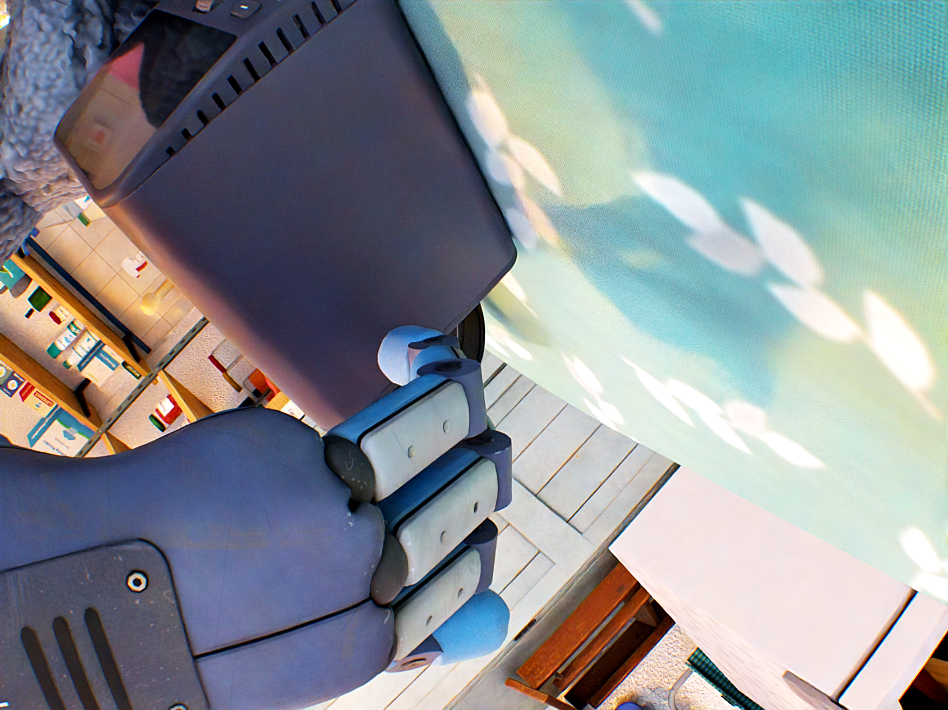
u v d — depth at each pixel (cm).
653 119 12.6
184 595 9.8
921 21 6.8
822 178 10.4
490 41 14.5
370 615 11.9
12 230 24.1
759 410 18.6
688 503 95.6
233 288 16.0
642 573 93.3
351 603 11.5
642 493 146.8
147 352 297.7
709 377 19.5
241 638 10.5
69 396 269.1
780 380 16.5
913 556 17.4
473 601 16.4
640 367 23.0
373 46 15.2
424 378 14.3
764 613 76.3
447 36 15.6
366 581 11.7
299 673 11.3
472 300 21.5
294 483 10.7
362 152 16.5
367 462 11.8
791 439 18.3
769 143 10.7
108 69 16.2
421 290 20.0
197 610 10.0
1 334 244.3
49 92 20.2
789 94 9.5
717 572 84.6
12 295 229.0
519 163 18.2
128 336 285.5
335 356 19.1
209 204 14.6
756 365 16.9
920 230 9.4
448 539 13.7
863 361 13.1
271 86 14.1
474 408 14.8
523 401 167.7
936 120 7.7
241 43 13.2
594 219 17.6
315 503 10.8
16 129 20.3
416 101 16.8
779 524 83.7
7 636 8.2
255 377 247.7
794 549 79.8
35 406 255.3
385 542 12.3
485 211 20.2
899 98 8.0
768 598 77.3
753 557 82.8
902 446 14.1
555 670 139.8
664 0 9.9
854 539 19.8
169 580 9.6
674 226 15.0
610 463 153.1
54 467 9.7
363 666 12.0
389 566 12.1
